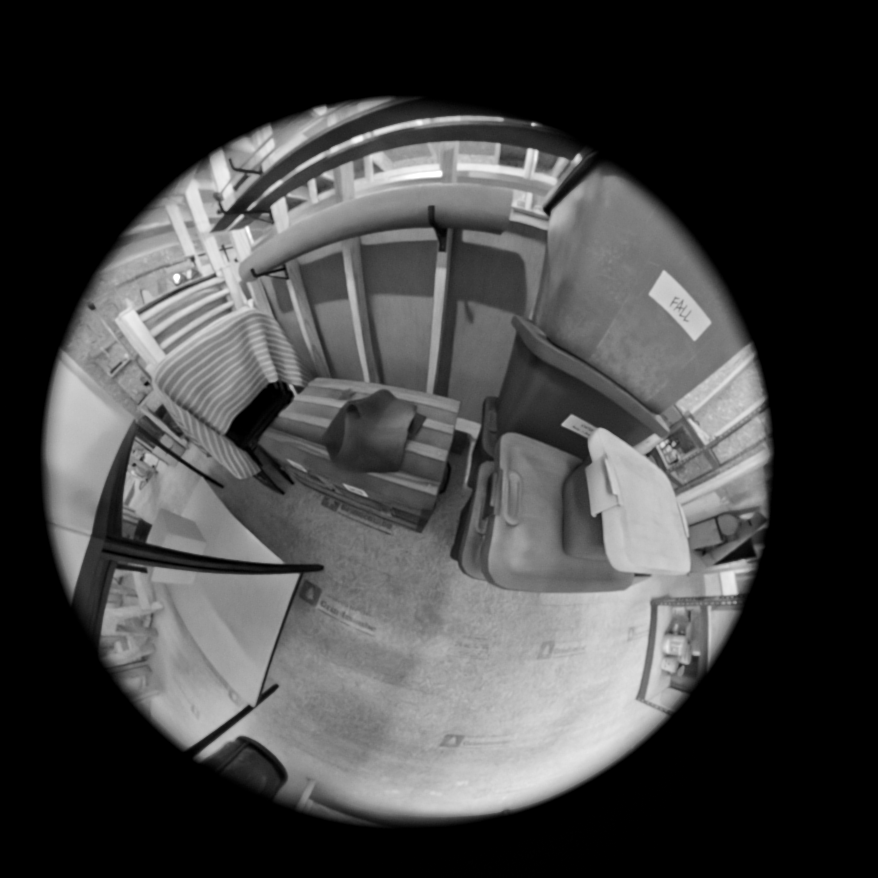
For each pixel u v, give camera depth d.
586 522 0.214
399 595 0.683
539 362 0.290
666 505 0.116
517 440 0.422
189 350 0.207
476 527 0.462
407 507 0.480
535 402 0.374
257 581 0.482
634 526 0.118
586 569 0.234
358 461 0.495
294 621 0.558
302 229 0.191
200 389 0.300
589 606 0.492
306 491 0.960
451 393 1.080
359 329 0.697
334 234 0.230
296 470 0.656
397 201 0.134
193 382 0.265
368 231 0.240
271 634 0.365
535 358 0.298
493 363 0.770
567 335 0.216
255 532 0.798
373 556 0.784
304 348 1.035
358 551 0.794
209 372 0.309
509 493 0.349
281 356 0.578
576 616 0.484
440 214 0.158
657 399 0.147
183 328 0.270
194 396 0.282
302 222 0.172
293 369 0.654
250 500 0.908
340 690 0.362
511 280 0.372
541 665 0.370
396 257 0.416
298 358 0.660
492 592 0.665
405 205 0.144
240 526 0.605
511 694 0.303
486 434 0.642
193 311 0.284
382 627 0.592
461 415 1.231
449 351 0.810
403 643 0.546
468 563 0.411
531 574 0.255
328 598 0.654
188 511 0.595
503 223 0.135
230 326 0.301
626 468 0.172
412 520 0.618
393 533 0.847
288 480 0.927
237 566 0.258
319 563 0.748
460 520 0.844
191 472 1.009
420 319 0.689
